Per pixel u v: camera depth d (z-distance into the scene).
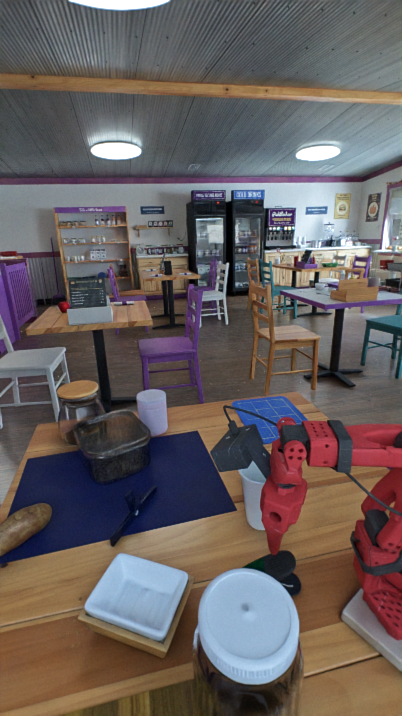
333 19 2.295
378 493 0.441
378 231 7.590
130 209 7.118
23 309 5.063
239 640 0.282
